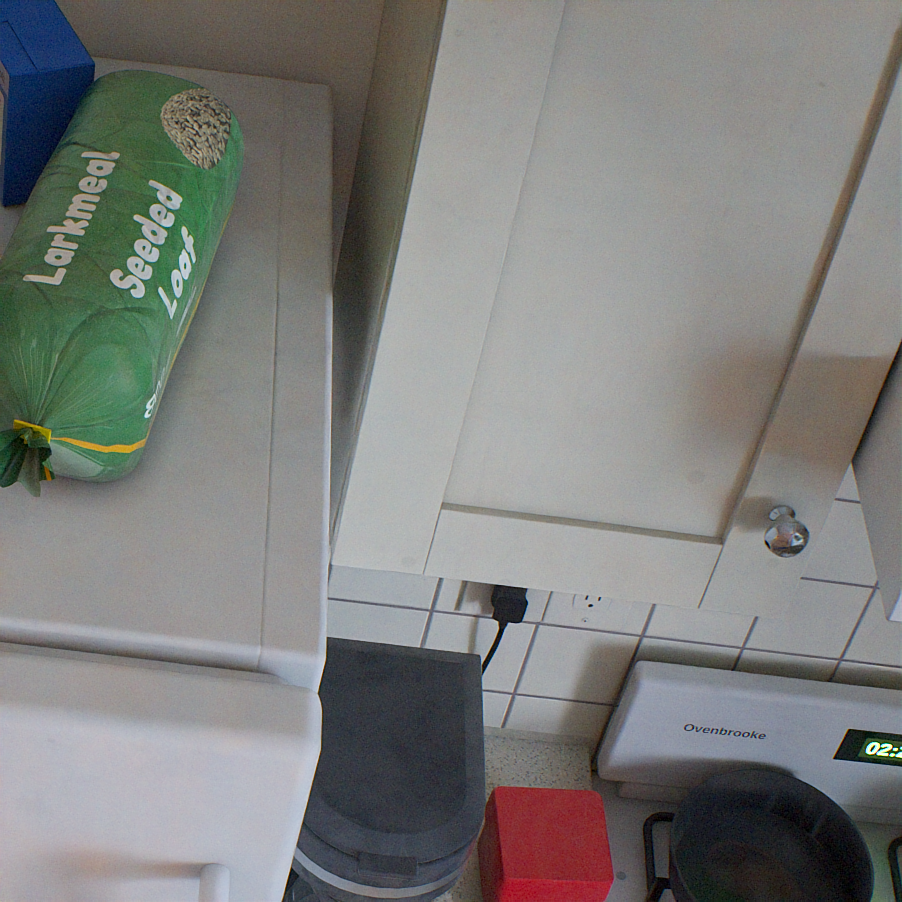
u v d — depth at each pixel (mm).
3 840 1217
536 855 1914
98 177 1254
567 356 1372
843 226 1254
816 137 1217
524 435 1428
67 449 1204
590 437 1422
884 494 1335
